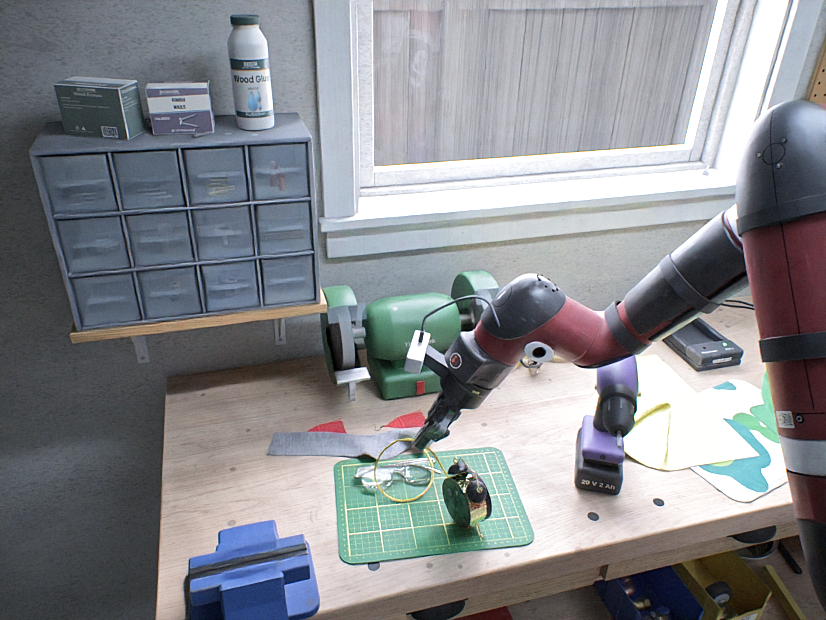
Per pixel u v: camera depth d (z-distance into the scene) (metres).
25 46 1.045
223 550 0.857
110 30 1.065
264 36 1.130
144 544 1.587
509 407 1.322
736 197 0.670
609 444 1.116
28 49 1.048
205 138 1.043
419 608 0.983
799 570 1.792
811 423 0.600
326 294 1.249
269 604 0.828
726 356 1.442
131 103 1.020
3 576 1.516
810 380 0.599
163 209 1.056
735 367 1.463
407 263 1.420
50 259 1.209
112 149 0.993
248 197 1.107
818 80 1.463
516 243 1.474
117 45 1.078
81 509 1.489
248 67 1.036
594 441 1.121
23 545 1.491
